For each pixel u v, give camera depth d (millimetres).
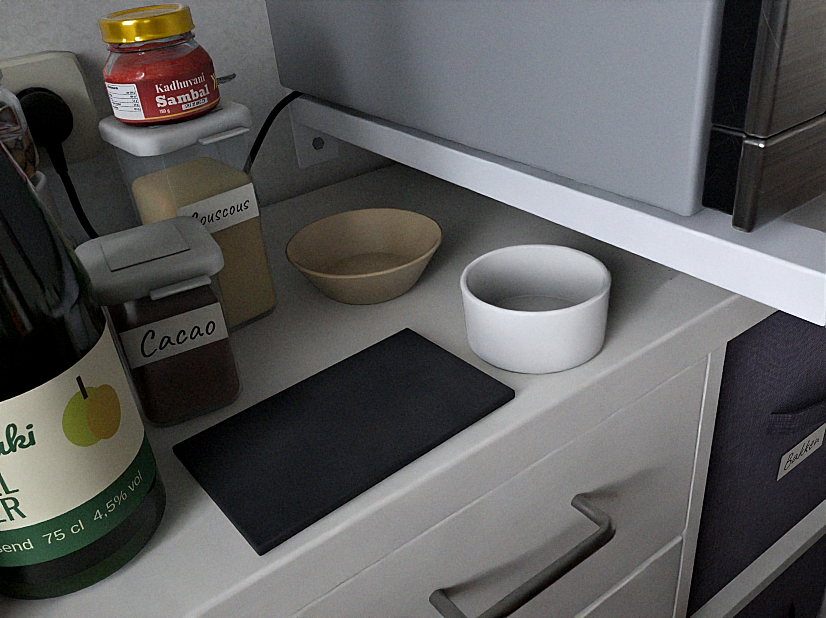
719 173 325
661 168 345
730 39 298
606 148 367
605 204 406
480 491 394
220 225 459
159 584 323
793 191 327
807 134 315
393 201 671
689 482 547
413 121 496
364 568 362
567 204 430
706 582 694
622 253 543
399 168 743
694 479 550
